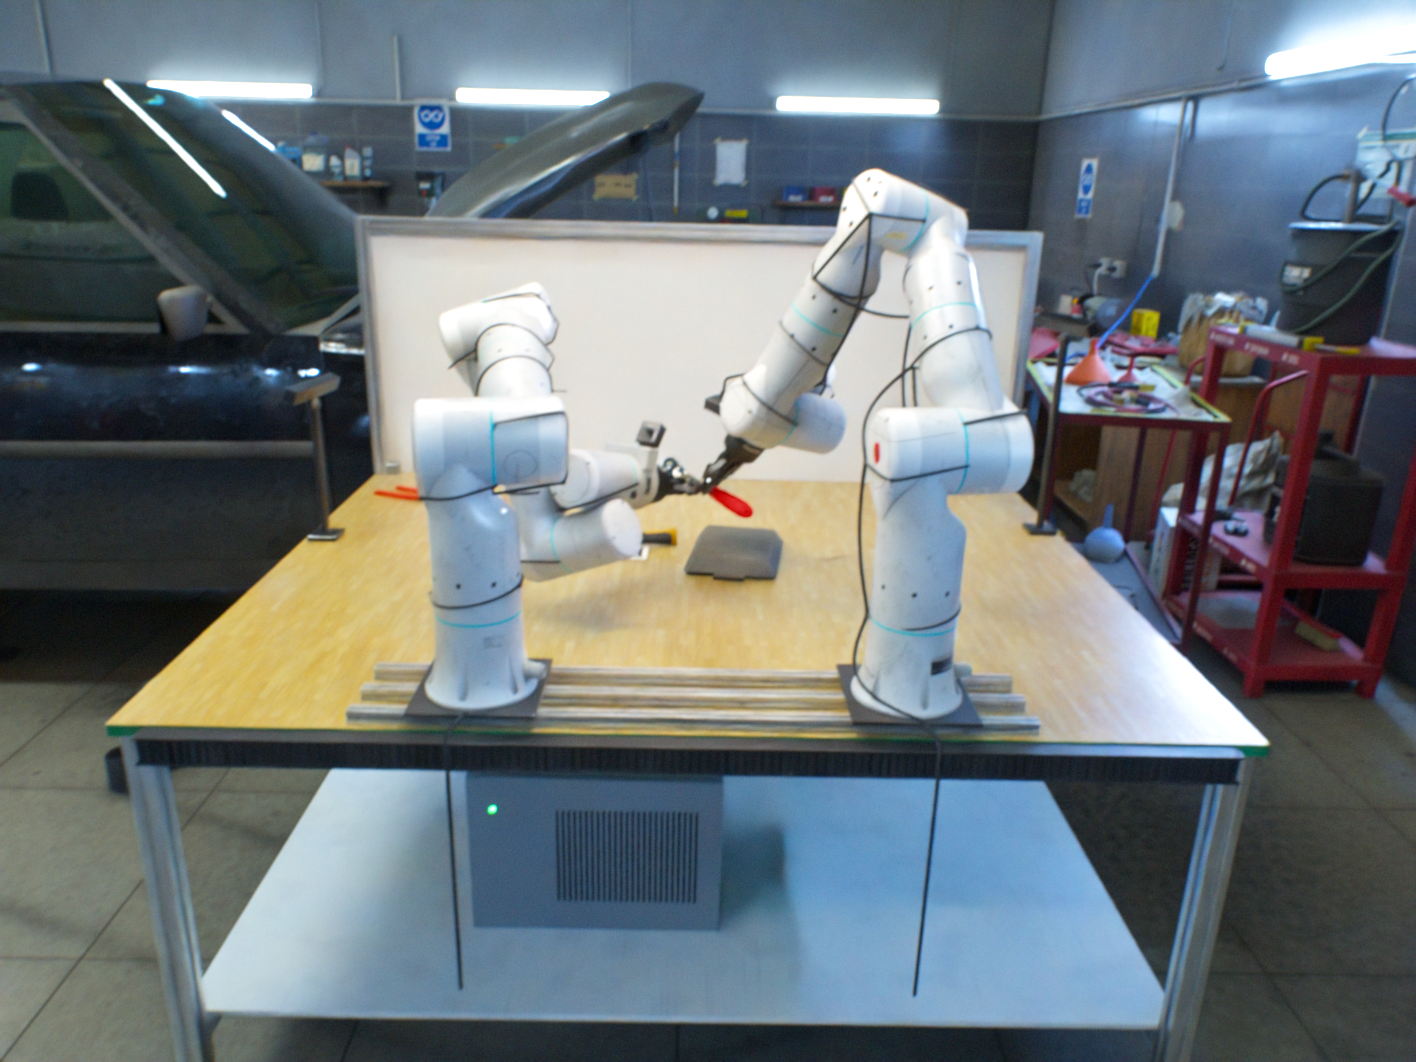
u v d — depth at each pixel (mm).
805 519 2386
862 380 2609
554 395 2617
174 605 3766
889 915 1919
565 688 1534
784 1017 1680
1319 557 3190
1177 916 2285
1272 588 3153
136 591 3881
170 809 1533
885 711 1470
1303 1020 2007
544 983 1739
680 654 1698
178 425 2735
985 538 2288
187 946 1594
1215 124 5016
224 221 7771
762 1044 1921
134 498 2793
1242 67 4801
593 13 7354
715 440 2656
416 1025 1945
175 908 1557
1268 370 4514
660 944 1833
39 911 2216
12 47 7394
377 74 7469
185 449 2745
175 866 1562
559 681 1591
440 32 7385
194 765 1432
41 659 3335
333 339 2722
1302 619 3462
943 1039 1942
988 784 2345
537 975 1756
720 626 1808
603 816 1788
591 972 1765
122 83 3084
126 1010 1963
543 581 1800
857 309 1578
